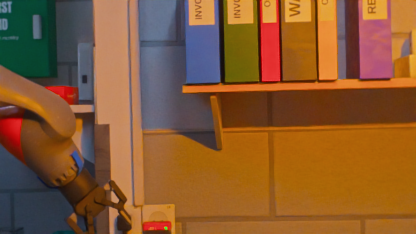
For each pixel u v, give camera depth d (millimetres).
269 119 2261
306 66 1961
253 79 1971
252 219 2268
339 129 2247
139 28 2269
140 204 2271
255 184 2264
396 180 2236
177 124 2277
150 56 2281
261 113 2261
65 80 3191
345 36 2229
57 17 3191
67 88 2391
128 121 2287
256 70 1970
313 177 2252
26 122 1852
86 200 1948
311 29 1959
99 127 2291
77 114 2378
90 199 1951
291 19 1962
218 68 1976
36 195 3206
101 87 2291
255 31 1969
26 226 3210
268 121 2261
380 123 2237
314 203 2253
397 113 2234
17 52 3075
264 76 1968
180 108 2276
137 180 2271
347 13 2171
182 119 2276
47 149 1871
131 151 2287
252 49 1970
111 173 2292
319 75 1959
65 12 3188
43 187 3204
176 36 2275
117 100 2288
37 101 1829
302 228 2257
